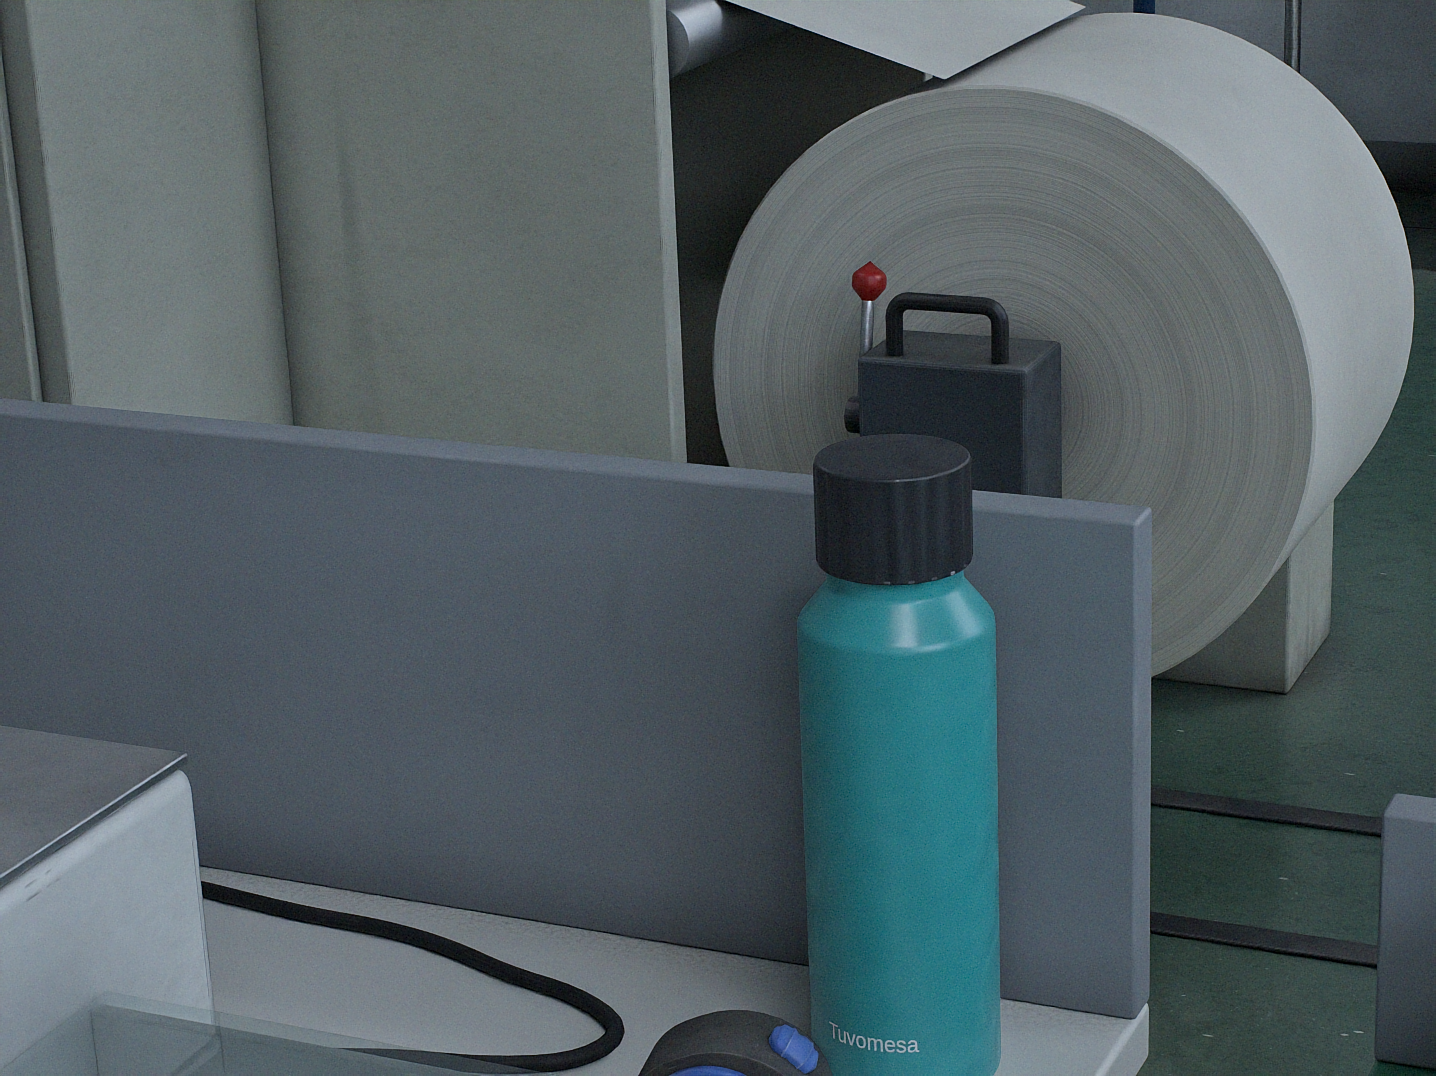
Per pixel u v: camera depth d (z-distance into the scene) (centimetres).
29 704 131.5
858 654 102.7
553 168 279.5
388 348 293.3
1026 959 114.9
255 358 292.9
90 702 130.1
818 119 342.4
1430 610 381.3
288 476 122.0
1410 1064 109.6
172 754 98.2
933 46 283.9
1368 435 299.4
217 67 282.1
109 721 130.0
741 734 116.9
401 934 122.3
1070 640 109.8
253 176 289.4
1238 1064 272.7
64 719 131.0
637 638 117.5
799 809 116.9
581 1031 114.9
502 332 287.4
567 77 275.9
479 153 282.2
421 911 125.4
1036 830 112.9
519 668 120.3
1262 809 324.3
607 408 285.2
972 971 107.2
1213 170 269.6
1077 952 113.8
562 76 276.1
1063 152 272.5
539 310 284.9
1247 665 357.1
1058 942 114.0
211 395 286.5
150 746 129.5
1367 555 402.1
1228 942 295.2
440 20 279.5
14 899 90.3
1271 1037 277.2
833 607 103.9
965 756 104.4
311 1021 116.5
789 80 342.3
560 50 275.3
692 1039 100.4
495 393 289.8
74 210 264.0
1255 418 272.9
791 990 117.4
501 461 117.6
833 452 104.4
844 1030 108.0
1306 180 284.7
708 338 357.0
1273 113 290.3
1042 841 113.0
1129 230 272.2
